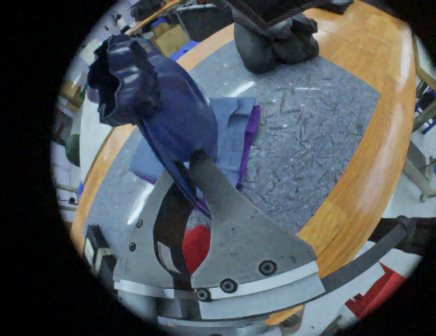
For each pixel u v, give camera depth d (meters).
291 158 0.233
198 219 0.223
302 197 0.211
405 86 0.239
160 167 0.231
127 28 1.268
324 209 0.199
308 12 0.413
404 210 0.693
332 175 0.213
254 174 0.234
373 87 0.253
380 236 0.216
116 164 0.298
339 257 0.167
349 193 0.199
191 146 0.086
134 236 0.052
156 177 0.220
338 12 0.387
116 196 0.266
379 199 0.183
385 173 0.194
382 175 0.194
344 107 0.247
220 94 0.300
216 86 0.311
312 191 0.211
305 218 0.199
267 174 0.231
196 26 1.059
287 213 0.207
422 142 0.807
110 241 0.227
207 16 0.856
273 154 0.240
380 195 0.185
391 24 0.367
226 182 0.068
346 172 0.211
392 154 0.201
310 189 0.212
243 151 0.247
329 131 0.237
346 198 0.198
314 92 0.267
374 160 0.206
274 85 0.286
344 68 0.281
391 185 0.184
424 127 0.839
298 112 0.258
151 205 0.066
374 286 0.322
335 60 0.293
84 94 2.417
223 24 0.862
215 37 0.406
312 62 0.297
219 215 0.056
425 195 0.626
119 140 0.327
